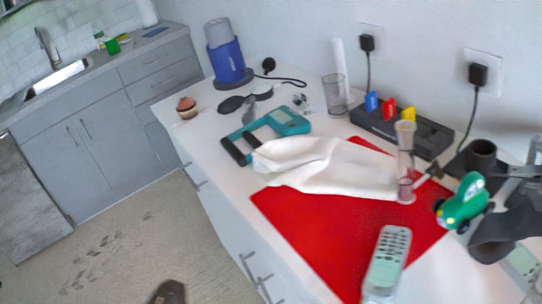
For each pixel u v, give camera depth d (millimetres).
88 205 2217
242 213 691
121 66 1937
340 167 709
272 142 802
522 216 441
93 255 1953
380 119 771
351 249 556
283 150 796
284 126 844
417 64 741
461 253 489
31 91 2066
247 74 1205
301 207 662
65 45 2188
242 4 1313
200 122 1041
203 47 1980
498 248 444
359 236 573
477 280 443
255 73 1237
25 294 1773
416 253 514
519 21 470
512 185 557
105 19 2268
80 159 2013
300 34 1086
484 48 567
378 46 808
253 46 1419
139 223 2100
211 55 1133
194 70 2186
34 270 1941
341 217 617
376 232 570
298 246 589
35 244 1991
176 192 2264
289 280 726
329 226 608
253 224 660
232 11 1419
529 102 527
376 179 655
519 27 476
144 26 2365
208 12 1650
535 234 377
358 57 907
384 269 484
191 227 1968
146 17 2276
